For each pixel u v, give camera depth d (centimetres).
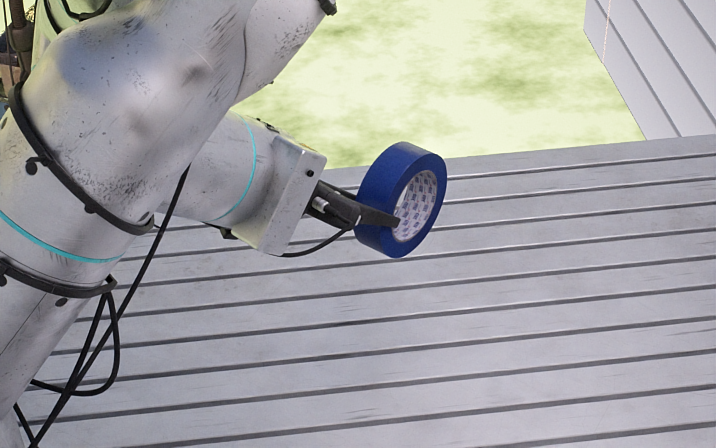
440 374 132.9
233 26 64.7
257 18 64.4
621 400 129.2
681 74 280.7
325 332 138.7
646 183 160.2
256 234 100.1
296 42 65.2
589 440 126.2
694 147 166.0
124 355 136.6
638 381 131.3
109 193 67.0
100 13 73.0
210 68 65.8
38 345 73.0
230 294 144.4
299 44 66.1
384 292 143.9
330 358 136.3
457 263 147.8
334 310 141.6
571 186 159.7
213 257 149.9
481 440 125.2
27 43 265.0
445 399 129.9
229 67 66.3
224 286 145.5
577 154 165.4
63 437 127.1
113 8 77.8
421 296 143.2
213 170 94.2
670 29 284.9
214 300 143.6
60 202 66.8
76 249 68.7
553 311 140.5
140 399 131.1
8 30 263.8
